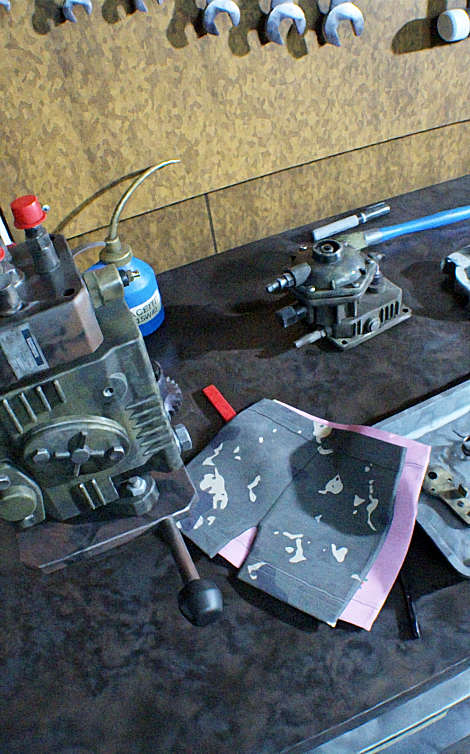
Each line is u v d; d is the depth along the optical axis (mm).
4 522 608
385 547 520
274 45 682
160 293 844
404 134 832
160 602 526
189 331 778
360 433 571
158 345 767
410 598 491
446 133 903
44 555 452
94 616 523
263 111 735
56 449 387
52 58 603
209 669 478
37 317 341
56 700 473
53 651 504
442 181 963
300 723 438
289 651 480
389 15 705
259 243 898
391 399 653
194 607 402
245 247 896
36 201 338
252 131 748
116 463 417
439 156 928
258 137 756
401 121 816
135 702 465
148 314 763
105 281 385
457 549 519
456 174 964
